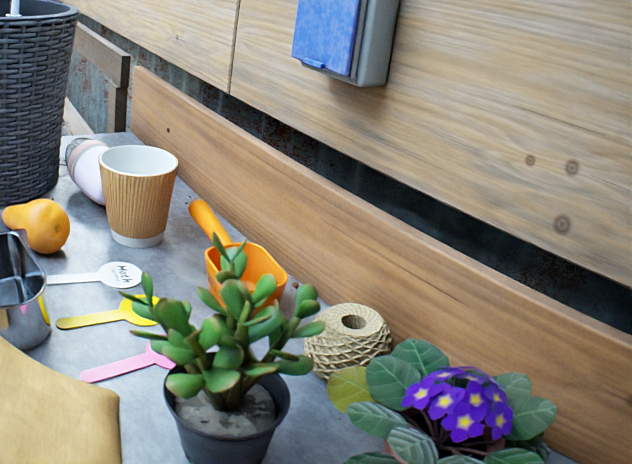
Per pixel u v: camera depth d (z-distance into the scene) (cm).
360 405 27.9
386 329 41.9
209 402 29.4
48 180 67.8
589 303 43.3
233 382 22.7
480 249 54.8
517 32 39.5
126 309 46.5
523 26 39.1
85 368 36.5
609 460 26.1
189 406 28.8
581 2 34.9
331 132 57.4
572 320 31.9
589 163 34.5
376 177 66.9
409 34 48.6
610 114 33.2
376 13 47.2
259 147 63.7
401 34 49.3
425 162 47.3
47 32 59.7
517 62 39.6
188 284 53.9
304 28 51.7
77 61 185.3
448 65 45.1
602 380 28.8
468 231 55.8
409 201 61.8
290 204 59.0
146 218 58.1
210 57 78.5
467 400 25.1
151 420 32.5
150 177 56.3
